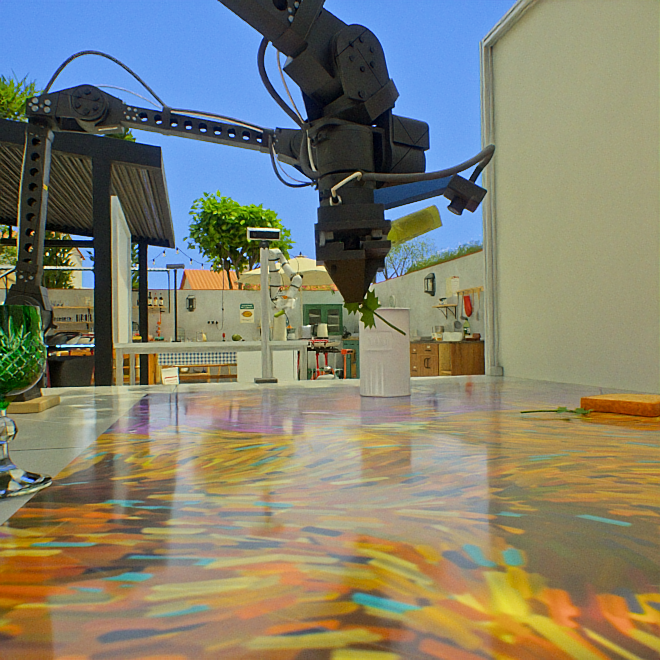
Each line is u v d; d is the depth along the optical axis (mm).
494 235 1781
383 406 989
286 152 1130
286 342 4117
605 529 345
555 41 1472
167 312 12530
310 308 12881
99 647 220
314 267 9622
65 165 5096
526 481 462
